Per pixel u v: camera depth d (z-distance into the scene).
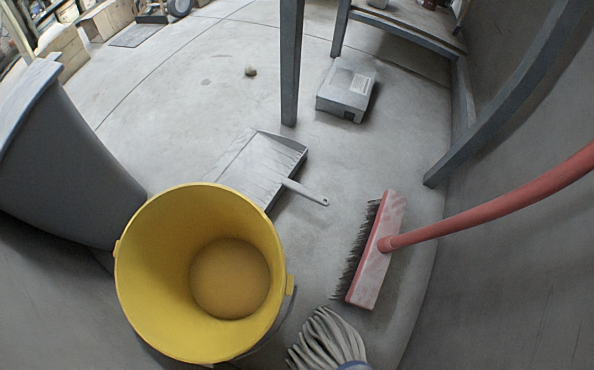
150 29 1.057
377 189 0.625
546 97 0.244
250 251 0.528
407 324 0.458
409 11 0.740
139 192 0.530
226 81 0.806
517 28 0.338
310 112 0.744
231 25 1.034
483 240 0.364
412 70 0.913
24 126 0.163
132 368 0.189
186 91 0.779
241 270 0.506
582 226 0.121
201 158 0.646
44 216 0.247
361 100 0.697
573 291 0.098
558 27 0.120
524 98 0.272
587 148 0.076
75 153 0.296
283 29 0.421
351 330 0.355
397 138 0.714
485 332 0.232
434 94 0.845
